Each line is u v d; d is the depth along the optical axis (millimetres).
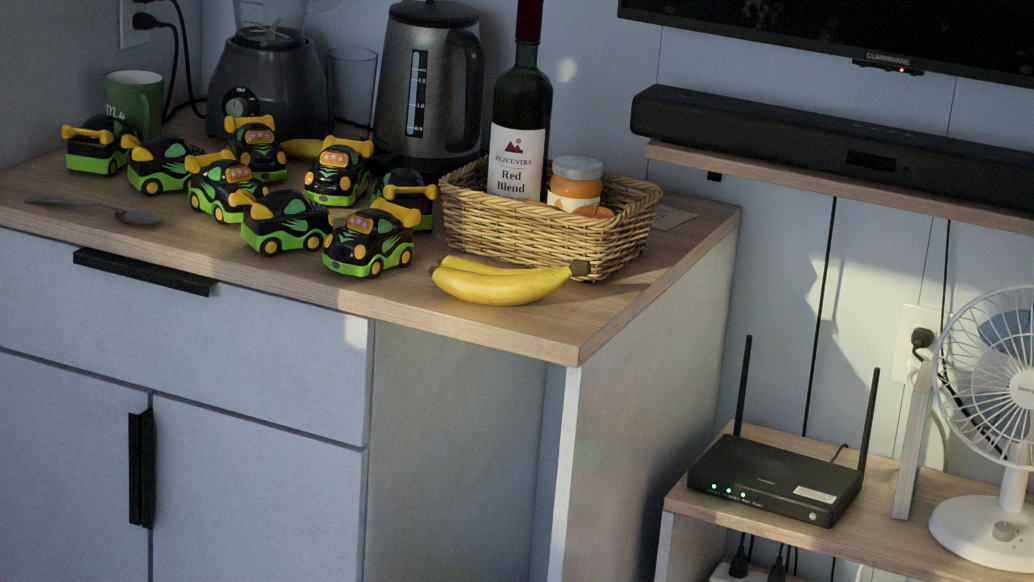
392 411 2226
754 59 2423
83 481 2381
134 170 2350
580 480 2095
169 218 2276
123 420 2318
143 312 2248
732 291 2544
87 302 2281
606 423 2139
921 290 2427
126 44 2594
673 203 2482
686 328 2368
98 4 2524
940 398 2235
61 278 2287
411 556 2383
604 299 2127
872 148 2227
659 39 2471
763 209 2485
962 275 2397
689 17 2282
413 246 2175
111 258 2227
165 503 2333
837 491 2314
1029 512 2306
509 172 2247
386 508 2274
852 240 2446
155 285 2227
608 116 2539
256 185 2266
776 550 2644
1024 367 2175
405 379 2241
